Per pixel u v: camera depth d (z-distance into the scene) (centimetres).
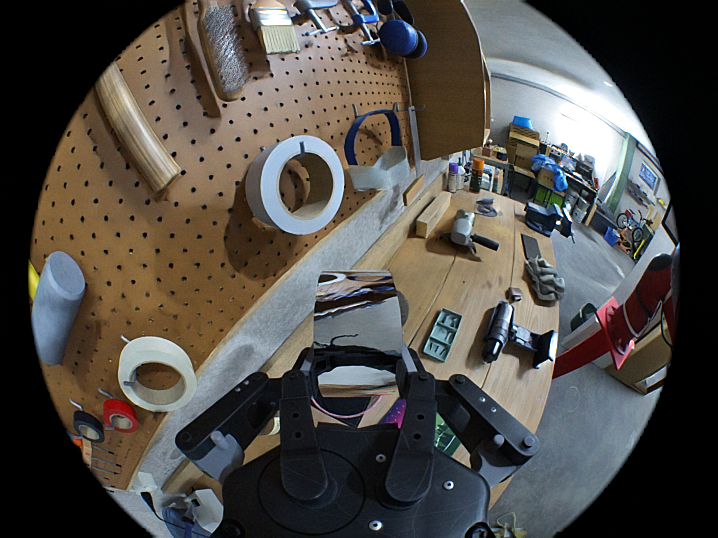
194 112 8.8
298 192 25.2
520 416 23.2
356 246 47.6
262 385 7.2
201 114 9.6
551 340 25.5
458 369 35.8
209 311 20.4
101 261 6.2
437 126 38.3
